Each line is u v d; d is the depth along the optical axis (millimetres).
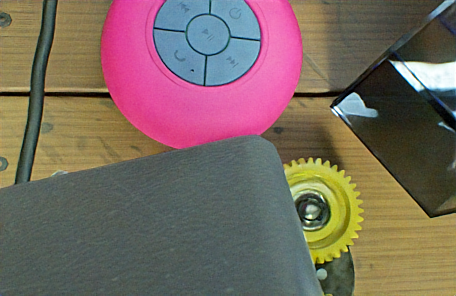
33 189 63
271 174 55
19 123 299
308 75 325
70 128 301
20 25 308
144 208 53
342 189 288
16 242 53
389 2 340
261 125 271
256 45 265
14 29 308
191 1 265
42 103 297
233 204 50
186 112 256
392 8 339
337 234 286
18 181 287
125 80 258
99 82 308
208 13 272
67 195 60
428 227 317
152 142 306
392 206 317
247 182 54
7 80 302
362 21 335
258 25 267
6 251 51
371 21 336
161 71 257
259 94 262
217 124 259
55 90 305
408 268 311
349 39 332
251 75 262
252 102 261
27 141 291
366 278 307
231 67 262
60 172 69
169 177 58
